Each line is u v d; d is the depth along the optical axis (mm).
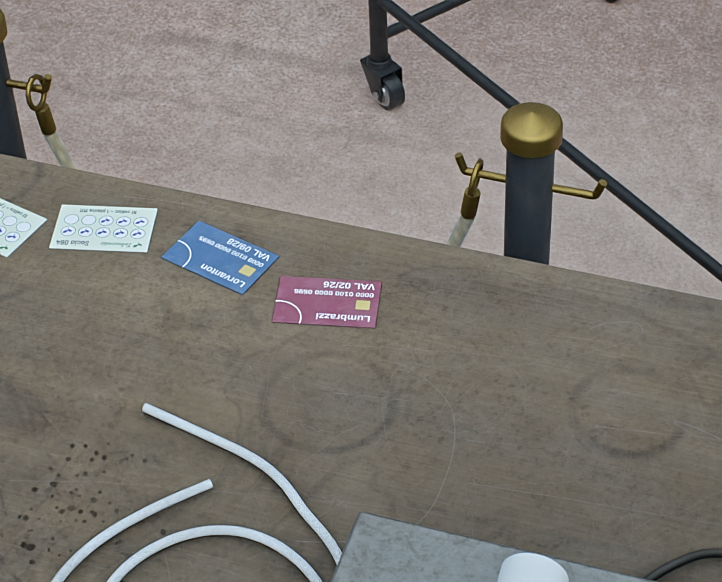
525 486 1471
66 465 1498
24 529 1454
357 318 1600
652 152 3103
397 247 1660
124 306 1618
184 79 3270
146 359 1575
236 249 1662
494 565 1303
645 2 3384
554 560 1304
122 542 1443
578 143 3124
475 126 3160
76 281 1641
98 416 1532
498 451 1496
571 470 1481
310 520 1445
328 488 1475
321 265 1647
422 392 1541
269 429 1518
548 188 1774
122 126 3184
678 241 2650
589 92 3214
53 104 3229
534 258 1827
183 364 1570
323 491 1473
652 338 1576
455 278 1631
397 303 1612
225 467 1492
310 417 1526
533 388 1541
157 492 1476
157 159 3123
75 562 1423
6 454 1507
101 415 1533
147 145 3149
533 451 1495
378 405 1533
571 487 1469
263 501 1467
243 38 3343
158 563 1429
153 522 1456
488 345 1576
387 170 3090
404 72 3262
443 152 3117
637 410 1522
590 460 1487
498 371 1555
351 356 1571
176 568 1425
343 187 3064
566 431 1509
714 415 1516
